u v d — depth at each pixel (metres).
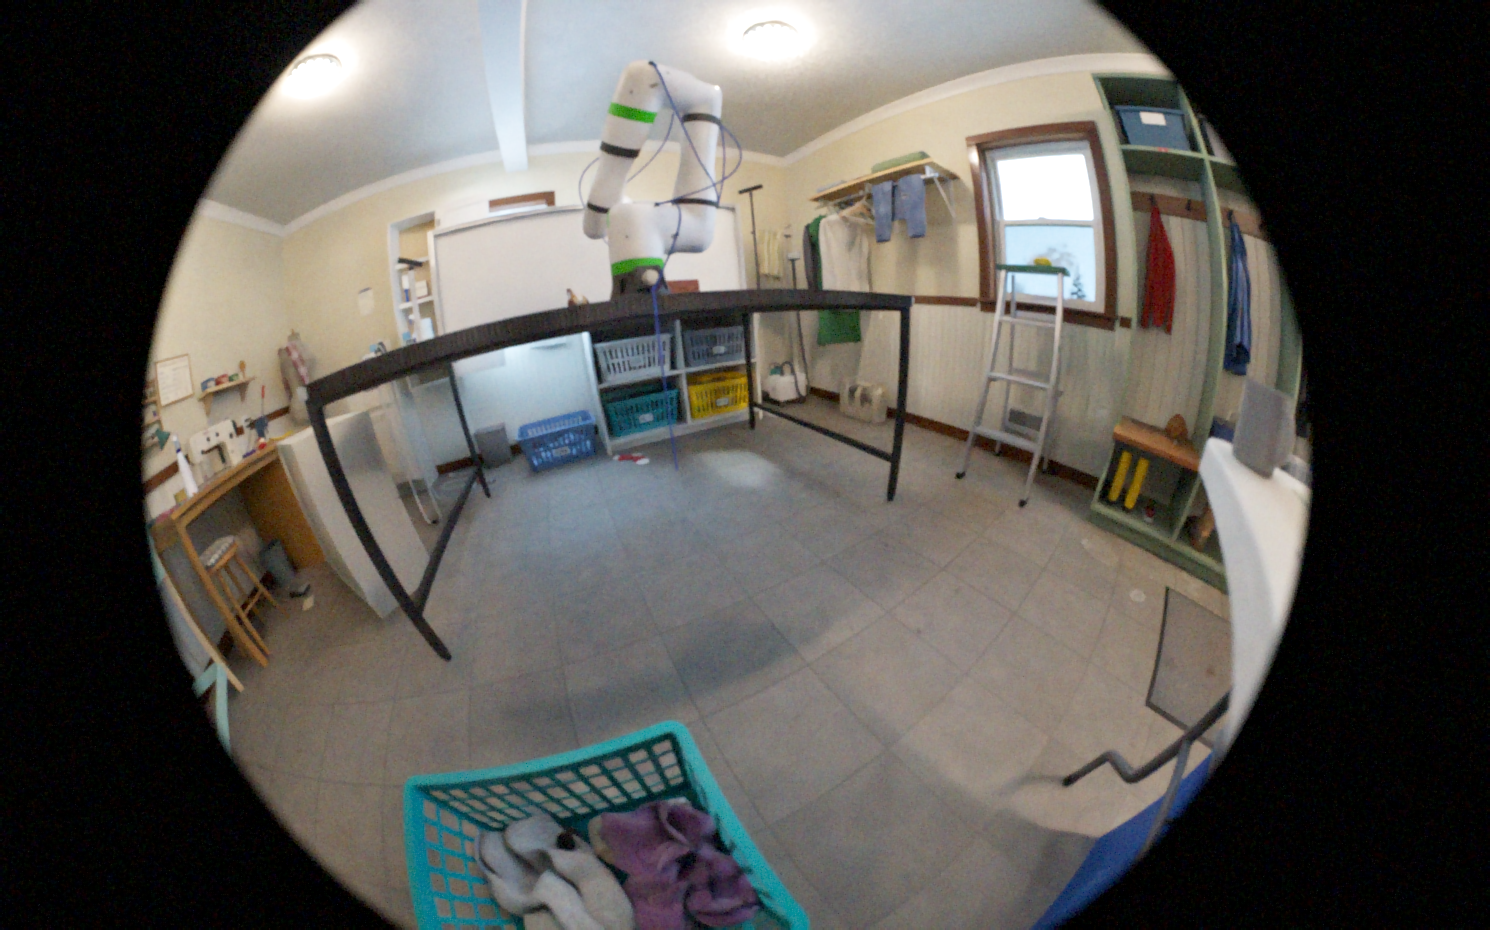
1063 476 1.378
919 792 0.405
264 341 0.878
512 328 0.588
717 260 2.013
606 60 0.984
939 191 1.546
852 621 0.889
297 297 1.111
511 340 0.626
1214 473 0.122
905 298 1.058
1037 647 0.627
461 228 1.265
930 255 1.807
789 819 0.413
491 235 1.371
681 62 1.111
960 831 0.291
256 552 0.702
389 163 1.059
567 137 1.709
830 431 1.740
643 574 1.162
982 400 1.417
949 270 1.730
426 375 1.928
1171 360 0.679
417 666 0.686
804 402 3.063
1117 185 0.608
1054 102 0.622
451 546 1.314
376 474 0.889
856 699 0.658
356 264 1.352
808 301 0.886
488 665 0.754
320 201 0.888
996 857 0.200
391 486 0.954
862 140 1.829
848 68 1.127
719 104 0.618
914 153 1.330
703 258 1.969
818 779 0.488
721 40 0.942
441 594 1.011
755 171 2.545
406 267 1.544
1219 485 0.106
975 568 0.981
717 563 1.198
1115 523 0.899
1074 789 0.238
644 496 1.699
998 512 1.244
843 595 0.991
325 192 0.851
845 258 2.162
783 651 0.826
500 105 0.948
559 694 0.701
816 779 0.489
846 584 1.033
